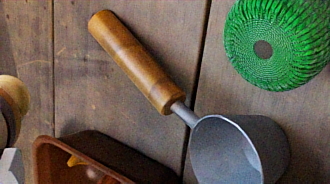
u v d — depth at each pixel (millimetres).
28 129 633
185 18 444
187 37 451
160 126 513
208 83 460
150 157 540
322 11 334
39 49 560
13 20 563
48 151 555
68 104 573
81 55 530
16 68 596
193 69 463
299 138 434
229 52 356
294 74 337
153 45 475
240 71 358
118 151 533
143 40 479
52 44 550
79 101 561
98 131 561
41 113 606
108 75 522
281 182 464
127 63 451
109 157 520
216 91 459
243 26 341
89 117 564
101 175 594
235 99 452
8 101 272
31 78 589
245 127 401
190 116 434
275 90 353
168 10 450
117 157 523
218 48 439
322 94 406
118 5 477
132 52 451
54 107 595
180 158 518
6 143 258
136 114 524
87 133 550
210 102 468
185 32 450
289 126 435
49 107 593
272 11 327
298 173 450
